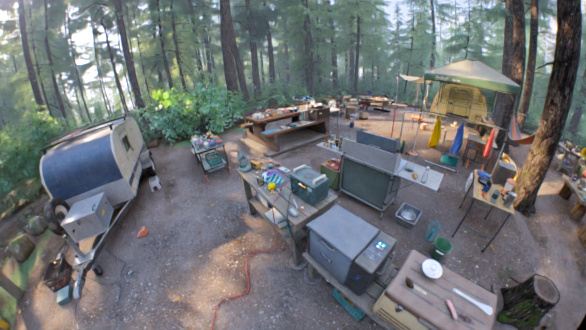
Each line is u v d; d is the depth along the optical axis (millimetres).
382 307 840
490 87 2112
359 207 2557
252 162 2285
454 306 571
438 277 720
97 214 1609
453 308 550
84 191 1832
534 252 983
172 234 2206
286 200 1672
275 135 4461
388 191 2023
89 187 1881
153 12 7714
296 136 5561
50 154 1501
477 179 1667
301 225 1470
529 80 2851
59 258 1191
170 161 4699
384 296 815
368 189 2352
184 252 1931
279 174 2042
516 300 630
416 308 643
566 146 1786
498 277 1016
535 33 2046
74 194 1720
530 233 1230
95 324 832
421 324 603
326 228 1274
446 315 548
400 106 10274
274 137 4445
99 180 1978
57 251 1459
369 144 2131
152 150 5817
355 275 1018
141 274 1545
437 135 3368
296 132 5950
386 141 1917
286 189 1828
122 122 2781
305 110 5318
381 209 2236
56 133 3556
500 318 654
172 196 3084
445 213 2111
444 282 719
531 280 589
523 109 3331
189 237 2170
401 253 1715
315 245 1333
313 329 1138
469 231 1703
